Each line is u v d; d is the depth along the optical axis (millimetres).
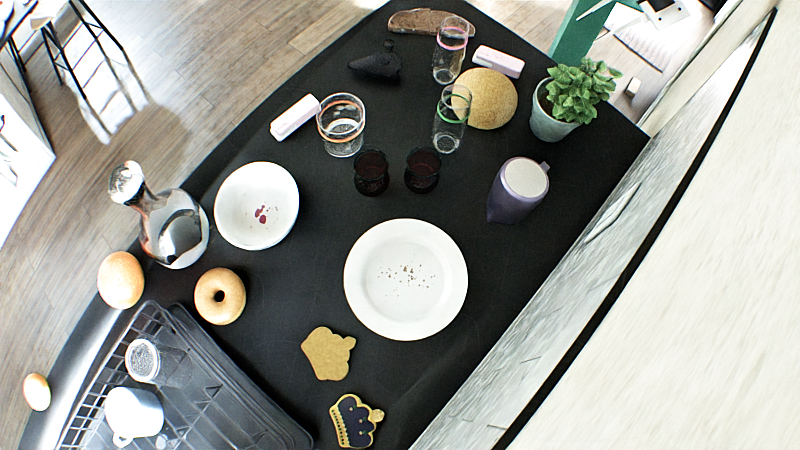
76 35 1826
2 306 1437
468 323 849
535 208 917
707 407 156
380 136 908
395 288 838
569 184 940
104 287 676
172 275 788
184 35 1907
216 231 820
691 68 1557
